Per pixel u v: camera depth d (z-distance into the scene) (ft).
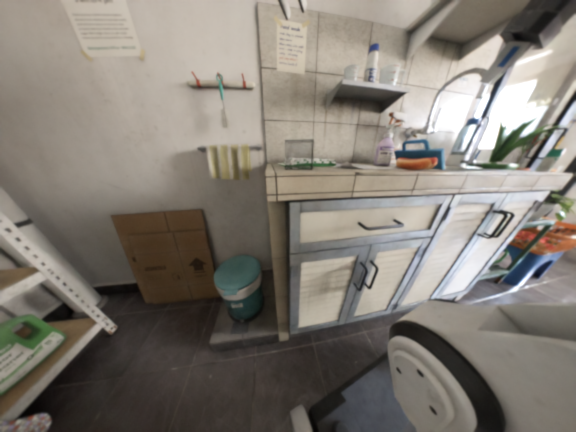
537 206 1.692
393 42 1.825
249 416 1.492
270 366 1.903
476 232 1.698
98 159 1.874
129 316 2.479
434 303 0.868
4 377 1.309
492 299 2.725
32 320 1.570
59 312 2.320
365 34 1.746
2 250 1.829
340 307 1.909
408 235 1.486
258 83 1.831
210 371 1.839
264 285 2.852
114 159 1.911
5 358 1.321
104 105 1.646
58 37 1.337
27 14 1.231
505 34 0.695
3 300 1.258
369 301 1.978
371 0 1.620
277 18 1.555
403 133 2.418
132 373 1.782
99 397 1.568
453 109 2.363
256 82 1.822
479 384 0.507
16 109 1.503
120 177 2.021
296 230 1.213
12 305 1.872
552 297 2.704
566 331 0.473
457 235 1.684
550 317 0.501
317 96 1.985
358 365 1.897
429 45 1.897
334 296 1.761
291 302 1.650
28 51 1.335
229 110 1.911
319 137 2.239
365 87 1.703
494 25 1.613
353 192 1.128
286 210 1.189
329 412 1.156
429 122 2.076
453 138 2.612
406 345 0.695
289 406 1.563
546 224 2.292
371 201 1.212
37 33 1.296
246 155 1.999
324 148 2.327
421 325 0.722
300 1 0.925
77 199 2.038
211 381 1.749
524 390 0.426
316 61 1.806
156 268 2.532
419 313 0.821
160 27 1.449
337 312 1.977
